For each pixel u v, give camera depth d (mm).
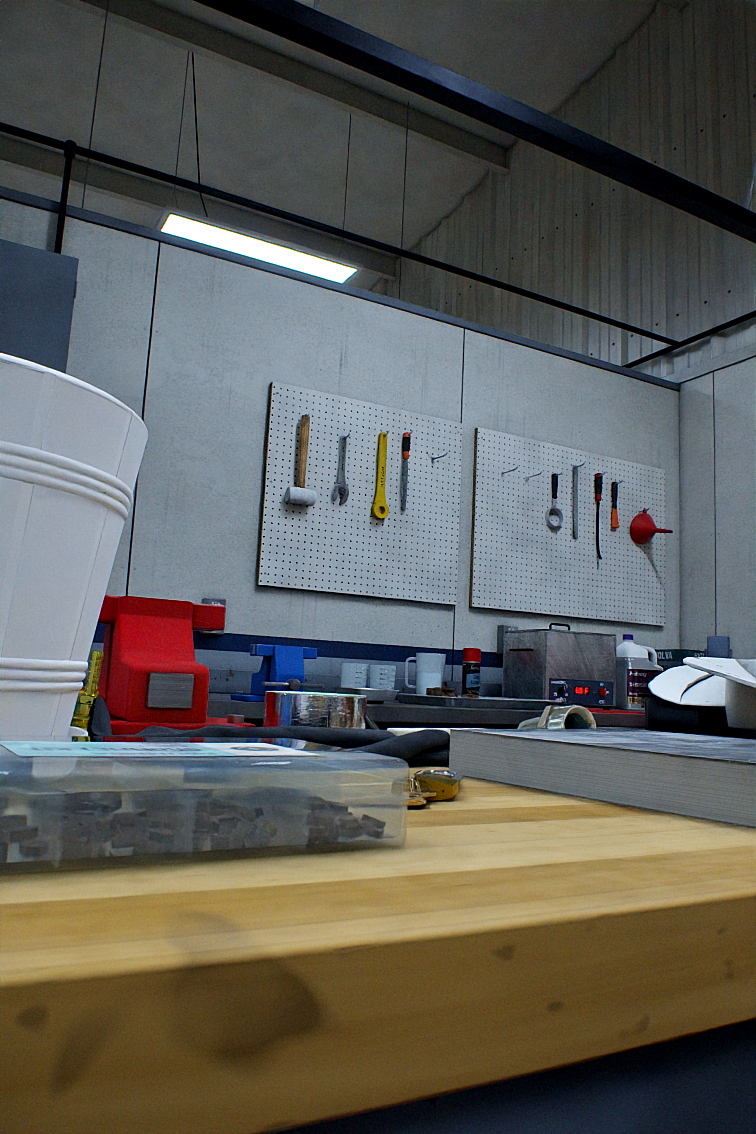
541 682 2883
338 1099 198
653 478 3779
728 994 264
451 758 600
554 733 601
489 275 5511
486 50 4613
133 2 4345
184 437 2772
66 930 198
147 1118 177
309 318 3040
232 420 2859
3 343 2233
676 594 3815
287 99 5031
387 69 2014
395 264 6816
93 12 4221
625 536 3659
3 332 2235
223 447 2834
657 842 355
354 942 205
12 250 2266
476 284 5684
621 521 3656
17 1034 166
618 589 3609
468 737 588
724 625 3591
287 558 2880
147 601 884
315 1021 197
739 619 3526
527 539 3393
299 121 5200
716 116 3916
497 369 3438
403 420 3162
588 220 4697
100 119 5152
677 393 3951
